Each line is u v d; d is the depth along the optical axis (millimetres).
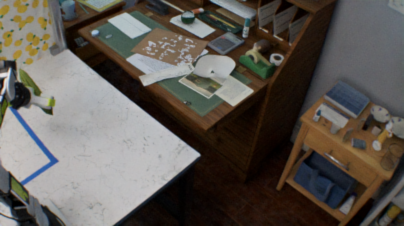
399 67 1396
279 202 1829
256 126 1595
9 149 1124
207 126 1224
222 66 1450
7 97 744
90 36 1584
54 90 1358
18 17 1299
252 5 1592
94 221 966
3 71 810
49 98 918
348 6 1450
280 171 1981
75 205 998
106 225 961
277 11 1500
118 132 1224
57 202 998
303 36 1376
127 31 1616
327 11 1441
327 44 1640
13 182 676
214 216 1753
